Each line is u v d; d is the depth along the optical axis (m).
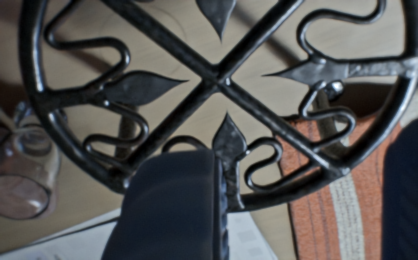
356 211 0.504
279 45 0.396
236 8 0.377
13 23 0.376
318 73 0.285
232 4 0.259
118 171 0.322
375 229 0.521
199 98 0.290
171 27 0.383
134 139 0.308
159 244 0.084
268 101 0.427
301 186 0.337
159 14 0.377
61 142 0.305
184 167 0.111
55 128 0.299
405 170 0.113
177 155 0.116
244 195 0.346
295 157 0.456
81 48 0.270
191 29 0.385
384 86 0.423
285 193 0.340
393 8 0.383
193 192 0.097
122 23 0.380
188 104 0.293
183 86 0.414
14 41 0.384
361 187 0.485
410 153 0.112
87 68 0.400
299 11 0.380
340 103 0.431
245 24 0.385
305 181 0.337
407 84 0.292
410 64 0.284
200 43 0.392
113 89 0.285
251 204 0.343
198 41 0.391
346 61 0.282
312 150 0.317
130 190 0.115
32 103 0.288
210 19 0.263
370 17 0.267
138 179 0.115
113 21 0.378
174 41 0.270
